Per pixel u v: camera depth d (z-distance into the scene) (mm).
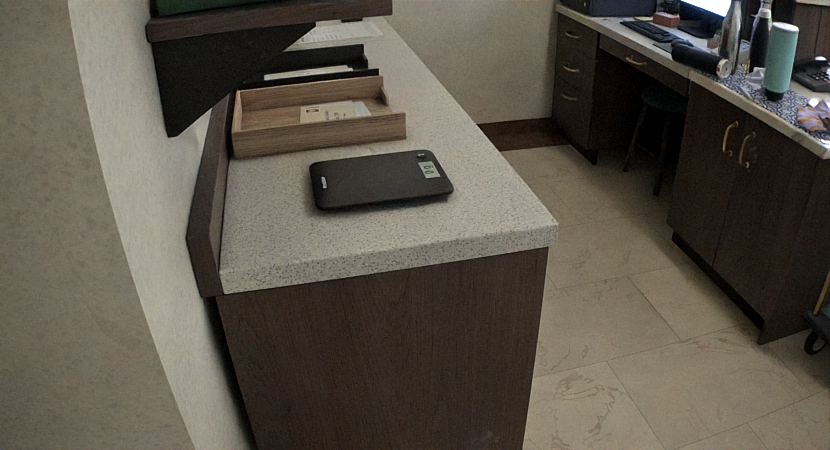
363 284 872
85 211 460
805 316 1781
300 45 1833
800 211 1677
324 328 894
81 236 469
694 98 2144
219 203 915
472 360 1002
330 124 1128
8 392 524
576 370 1871
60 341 512
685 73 2145
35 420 549
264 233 889
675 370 1846
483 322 965
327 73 1382
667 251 2441
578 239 2532
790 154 1691
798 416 1622
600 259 2402
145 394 566
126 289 505
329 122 1125
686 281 2258
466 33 3151
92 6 440
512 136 3475
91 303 502
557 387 1811
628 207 2761
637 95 3004
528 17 3186
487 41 3200
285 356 903
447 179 993
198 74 697
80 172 444
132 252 511
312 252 845
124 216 499
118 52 519
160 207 647
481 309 950
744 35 2449
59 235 463
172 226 700
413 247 862
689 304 2135
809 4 2109
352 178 1000
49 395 538
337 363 934
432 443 1086
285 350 897
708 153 2111
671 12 2835
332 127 1131
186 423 604
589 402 1751
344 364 938
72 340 515
